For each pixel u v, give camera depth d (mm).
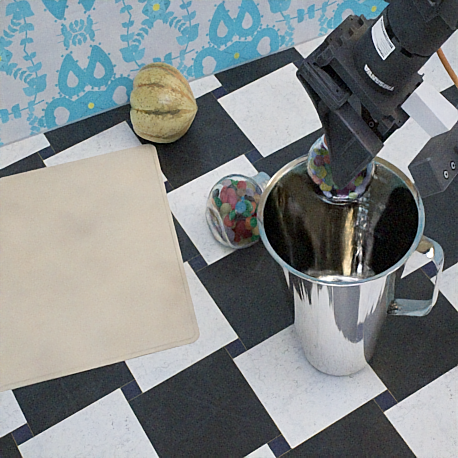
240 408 1201
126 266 1344
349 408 1191
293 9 1551
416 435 1164
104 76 1495
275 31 1563
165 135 1438
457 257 1317
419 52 938
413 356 1229
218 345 1258
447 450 1149
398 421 1176
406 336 1247
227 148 1466
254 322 1276
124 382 1235
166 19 1478
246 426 1186
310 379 1219
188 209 1400
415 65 953
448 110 980
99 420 1205
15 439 1197
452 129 966
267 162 1444
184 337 1268
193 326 1277
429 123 977
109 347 1266
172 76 1434
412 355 1230
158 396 1219
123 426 1197
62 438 1193
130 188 1430
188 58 1532
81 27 1433
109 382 1236
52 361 1259
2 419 1215
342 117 980
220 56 1552
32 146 1497
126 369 1246
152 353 1258
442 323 1255
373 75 969
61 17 1413
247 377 1227
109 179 1443
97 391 1230
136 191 1425
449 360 1222
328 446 1163
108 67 1489
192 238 1367
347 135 1008
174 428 1191
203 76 1562
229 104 1523
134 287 1321
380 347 1240
